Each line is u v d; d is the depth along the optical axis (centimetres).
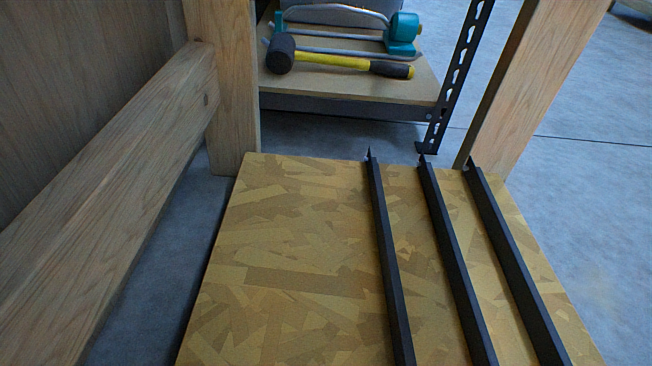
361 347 34.9
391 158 72.4
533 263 45.0
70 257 22.2
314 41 86.8
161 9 47.1
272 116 81.1
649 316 48.9
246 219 46.5
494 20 163.8
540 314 35.8
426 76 76.1
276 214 47.7
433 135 71.5
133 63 41.4
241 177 52.9
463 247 46.0
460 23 154.9
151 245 50.8
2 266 19.4
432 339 36.2
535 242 47.8
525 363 35.1
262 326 35.7
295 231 45.7
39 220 22.0
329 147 73.5
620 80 118.1
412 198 52.6
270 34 87.9
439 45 129.7
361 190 53.0
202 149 69.3
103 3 34.9
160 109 33.2
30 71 27.0
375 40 90.2
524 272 39.6
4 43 24.6
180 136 38.3
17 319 18.5
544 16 43.3
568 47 45.7
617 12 200.7
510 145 56.4
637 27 177.3
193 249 50.9
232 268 40.6
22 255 20.0
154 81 37.3
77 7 31.4
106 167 26.3
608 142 85.2
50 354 21.2
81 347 24.2
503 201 53.8
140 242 31.3
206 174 63.7
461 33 57.9
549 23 43.9
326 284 40.0
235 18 45.1
